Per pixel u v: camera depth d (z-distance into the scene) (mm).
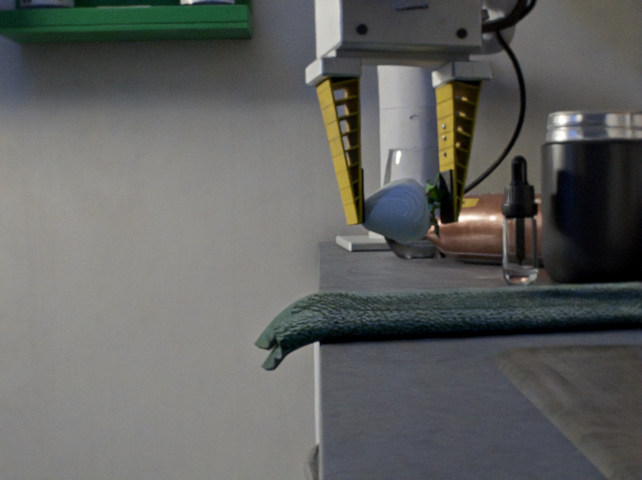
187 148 1570
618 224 809
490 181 1573
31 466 1588
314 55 1565
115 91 1566
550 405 359
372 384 421
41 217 1573
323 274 968
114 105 1567
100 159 1570
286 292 1579
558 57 1566
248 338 1581
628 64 1566
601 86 1567
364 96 1567
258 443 1588
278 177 1572
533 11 1563
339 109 1568
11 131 1568
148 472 1589
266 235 1575
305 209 1574
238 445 1588
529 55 1565
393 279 903
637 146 813
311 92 1567
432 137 1358
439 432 336
